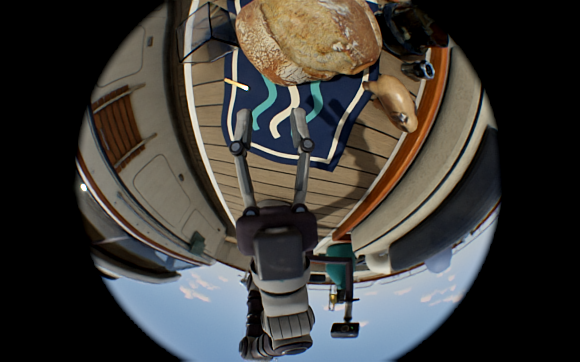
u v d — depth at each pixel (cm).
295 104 19.1
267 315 5.4
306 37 6.4
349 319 18.6
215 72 15.6
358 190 30.1
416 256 14.6
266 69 11.3
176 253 89.8
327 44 6.8
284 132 23.0
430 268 47.4
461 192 6.9
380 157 22.5
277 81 13.4
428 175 14.6
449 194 10.7
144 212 55.5
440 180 11.4
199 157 114.1
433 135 13.0
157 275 95.0
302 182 8.6
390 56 9.2
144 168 55.6
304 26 5.4
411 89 11.4
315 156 25.4
